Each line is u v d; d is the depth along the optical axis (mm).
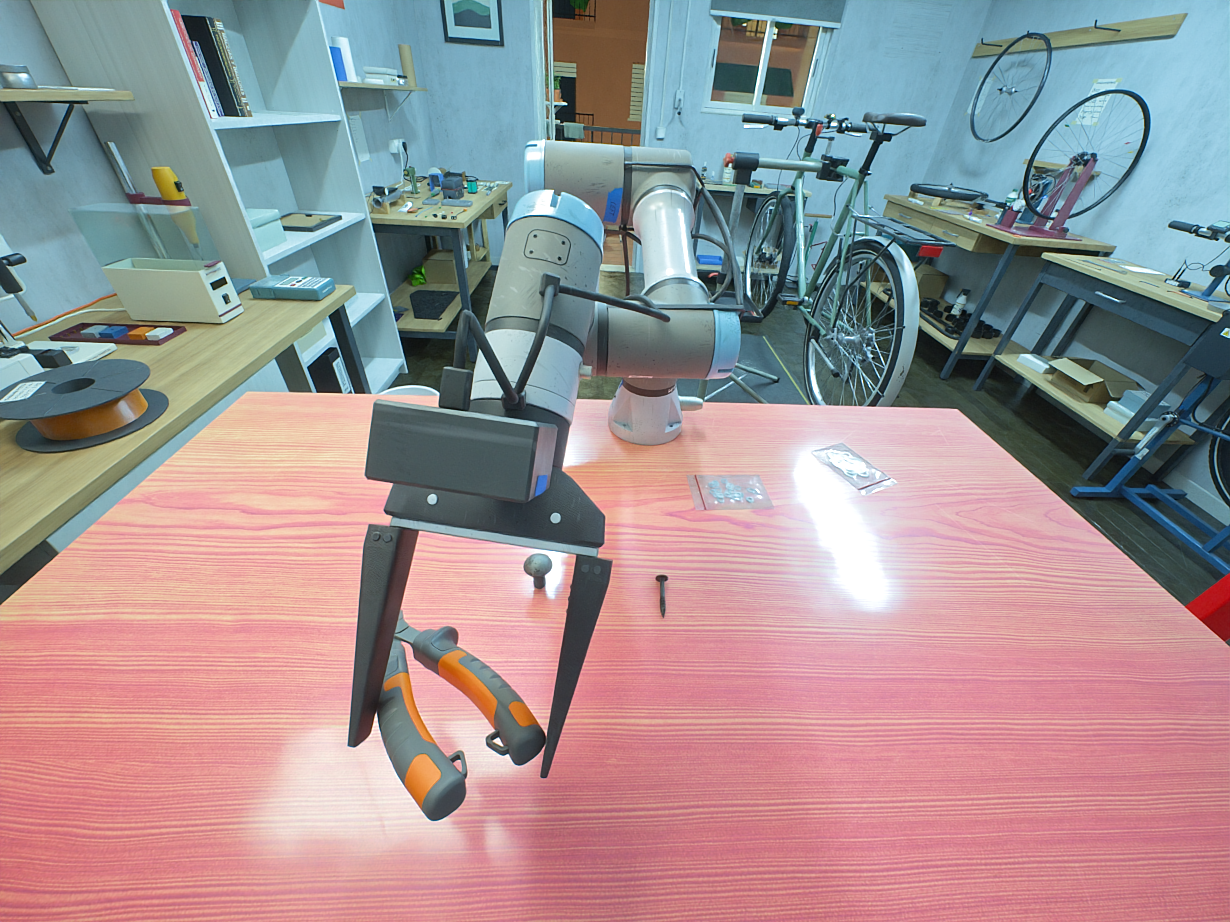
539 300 259
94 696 395
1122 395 2131
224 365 965
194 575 499
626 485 666
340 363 1884
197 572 503
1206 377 1672
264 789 352
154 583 488
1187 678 476
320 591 495
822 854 344
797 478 704
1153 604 552
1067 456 2268
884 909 321
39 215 1066
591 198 458
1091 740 421
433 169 2884
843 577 557
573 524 249
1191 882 340
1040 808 375
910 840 353
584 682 436
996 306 3124
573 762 383
